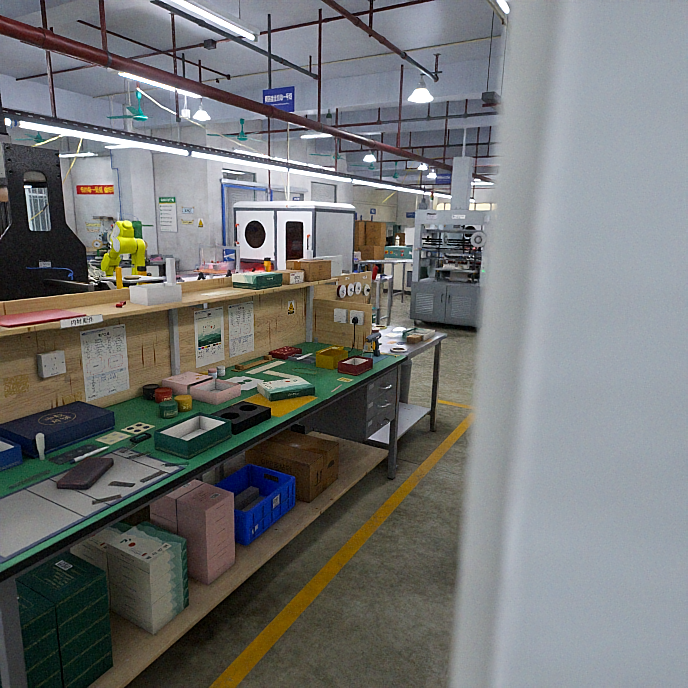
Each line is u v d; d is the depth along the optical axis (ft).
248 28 11.565
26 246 12.818
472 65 22.119
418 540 8.883
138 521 9.256
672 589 0.611
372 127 32.123
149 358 7.827
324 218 26.658
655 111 0.538
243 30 11.626
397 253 39.447
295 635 6.797
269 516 8.094
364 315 10.777
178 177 33.566
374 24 18.414
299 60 22.688
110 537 6.495
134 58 22.623
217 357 9.111
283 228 26.890
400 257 39.382
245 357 9.784
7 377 6.081
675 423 0.578
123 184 33.623
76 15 14.893
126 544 6.148
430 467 11.551
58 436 5.902
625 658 0.653
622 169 0.561
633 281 0.574
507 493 0.811
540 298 0.632
